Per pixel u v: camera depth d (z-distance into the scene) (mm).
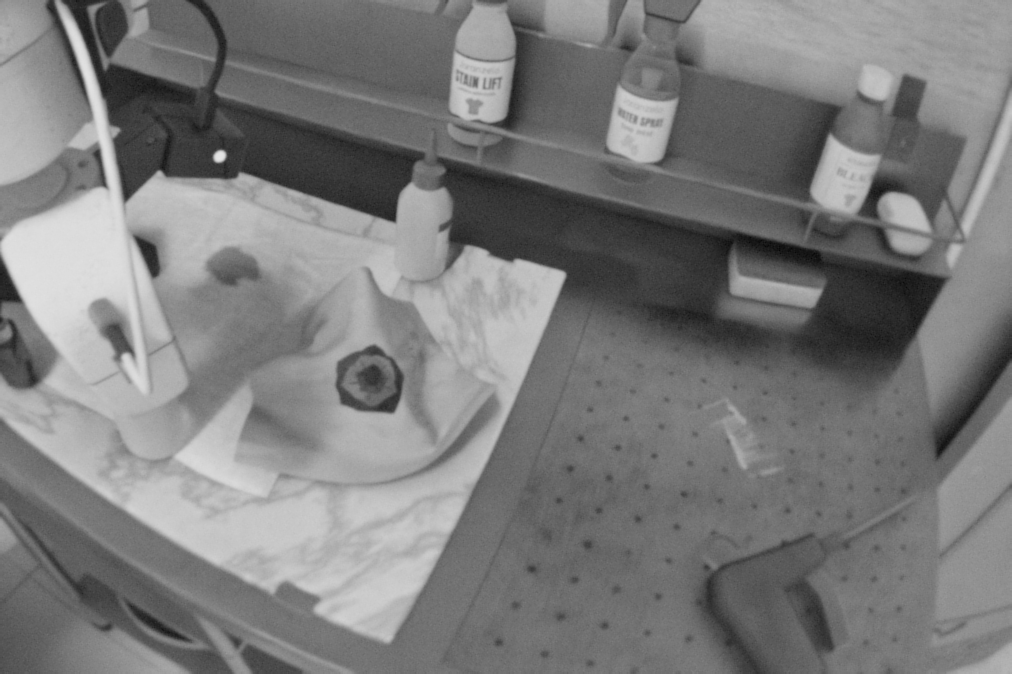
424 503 372
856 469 366
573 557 339
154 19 854
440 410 440
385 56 733
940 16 491
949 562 440
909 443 374
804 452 393
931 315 584
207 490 365
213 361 468
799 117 572
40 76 237
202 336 490
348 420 410
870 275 581
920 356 464
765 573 287
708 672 243
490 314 536
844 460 377
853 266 593
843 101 566
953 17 484
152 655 828
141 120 328
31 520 585
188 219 622
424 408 435
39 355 444
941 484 422
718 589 287
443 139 649
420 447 405
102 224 255
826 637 235
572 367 494
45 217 260
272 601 307
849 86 559
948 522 428
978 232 530
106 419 404
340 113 684
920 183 532
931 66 511
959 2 477
